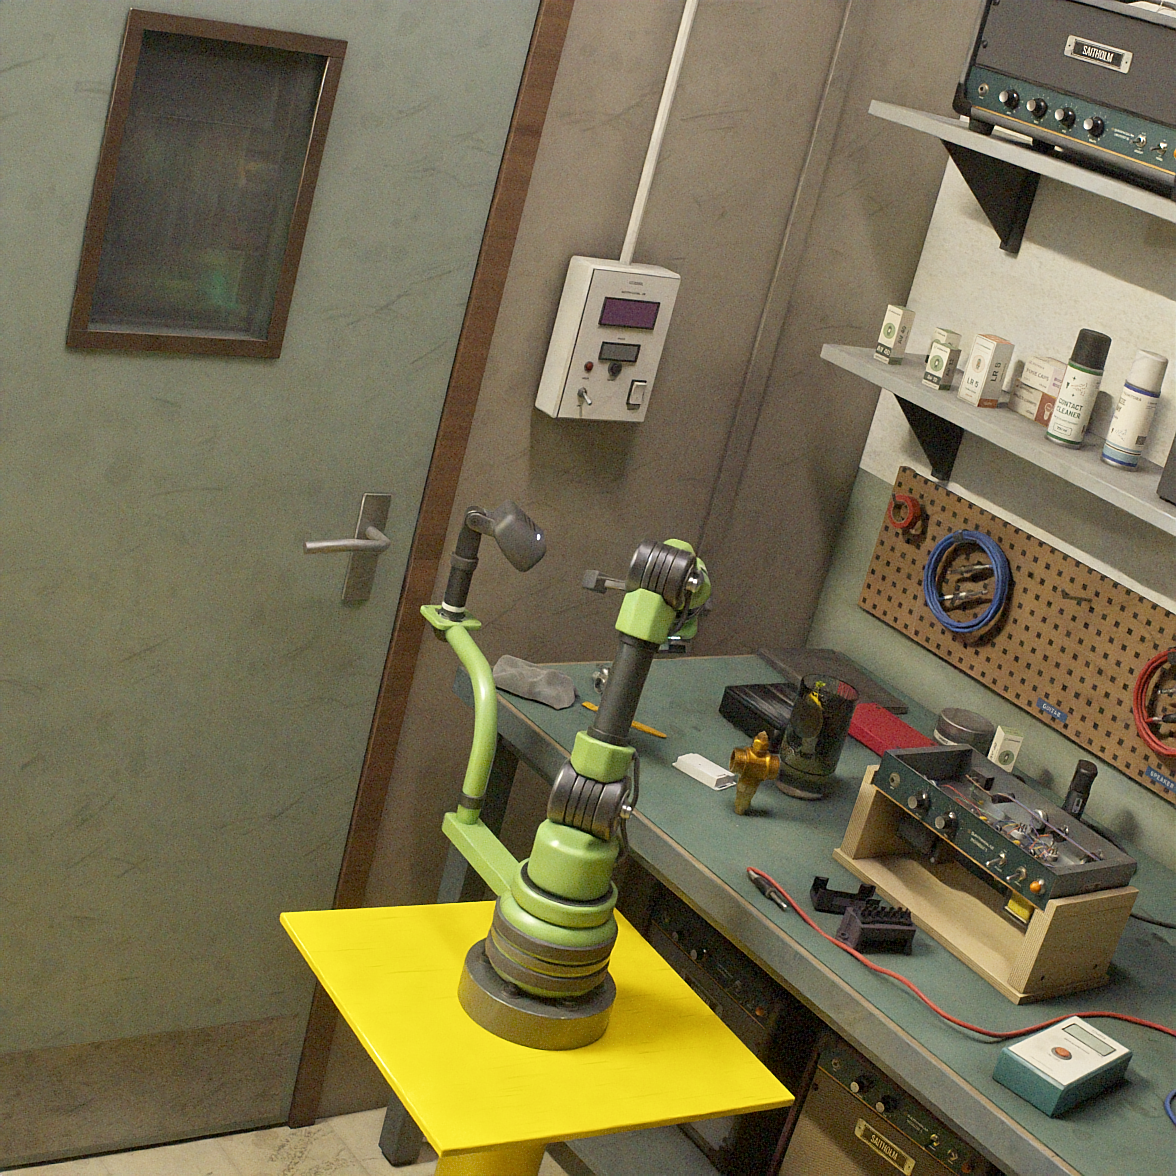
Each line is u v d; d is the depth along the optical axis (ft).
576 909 6.723
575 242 8.369
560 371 8.413
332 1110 9.790
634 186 8.425
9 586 7.431
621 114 8.216
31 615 7.545
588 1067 6.776
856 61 8.860
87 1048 8.633
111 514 7.574
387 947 7.212
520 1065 6.682
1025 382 8.676
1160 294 8.477
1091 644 8.765
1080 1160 5.973
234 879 8.740
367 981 6.950
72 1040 8.566
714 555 9.659
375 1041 6.595
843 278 9.409
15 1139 8.600
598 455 8.969
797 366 9.479
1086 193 8.798
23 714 7.711
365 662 8.661
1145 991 7.230
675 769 8.168
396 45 7.422
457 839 7.262
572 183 8.224
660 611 6.608
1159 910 7.983
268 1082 9.410
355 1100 9.858
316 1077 9.561
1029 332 9.109
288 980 9.203
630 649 6.644
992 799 7.537
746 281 9.046
